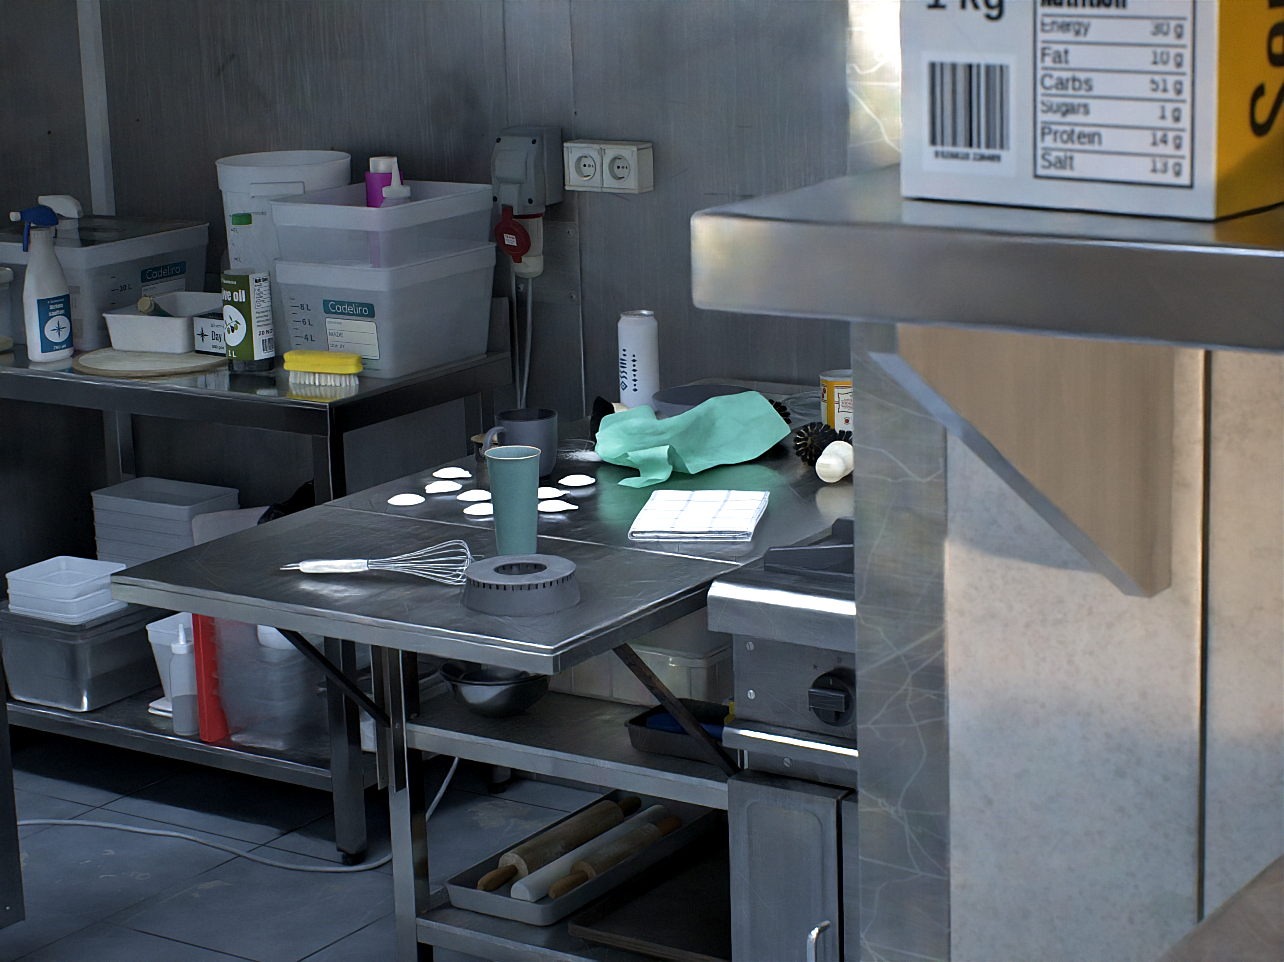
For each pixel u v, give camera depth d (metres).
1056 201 0.836
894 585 1.127
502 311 5.112
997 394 0.921
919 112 0.863
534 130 4.991
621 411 4.442
